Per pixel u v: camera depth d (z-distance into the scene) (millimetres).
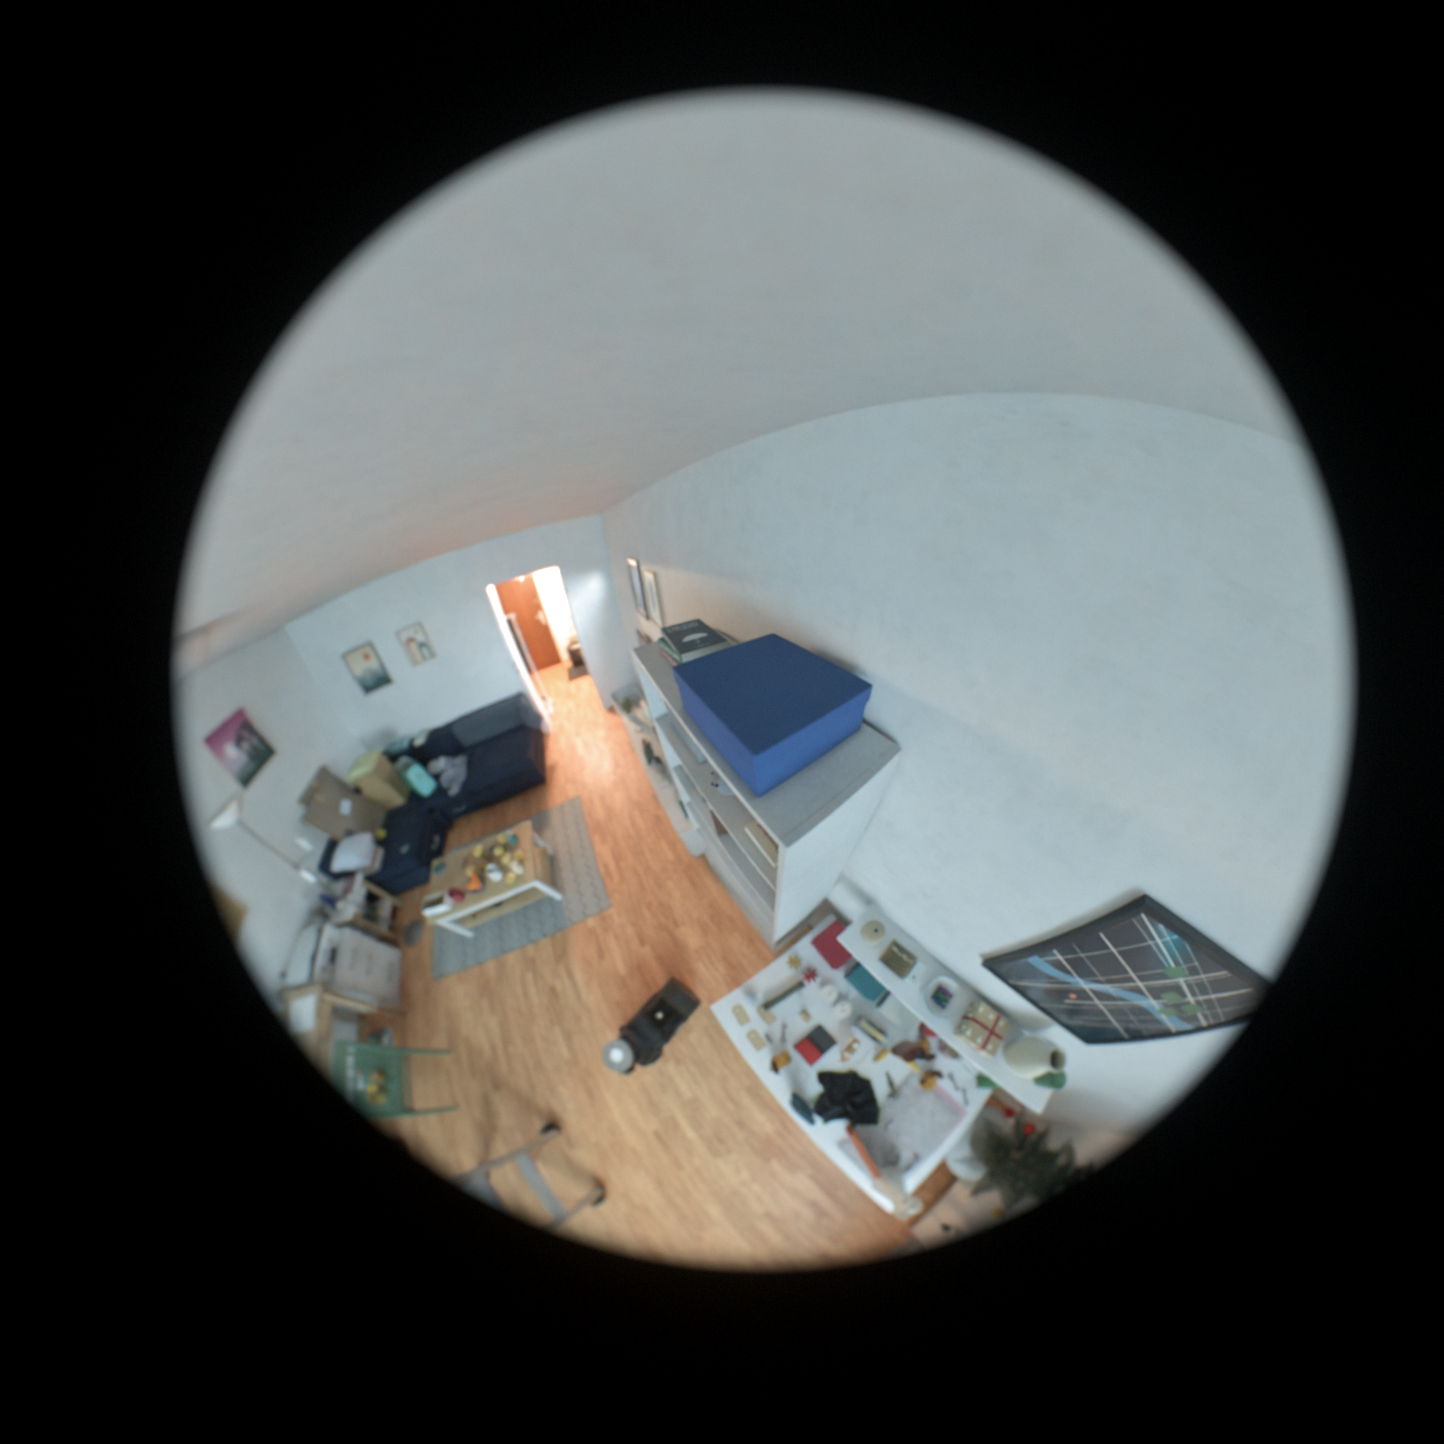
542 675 4437
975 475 256
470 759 2139
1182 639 122
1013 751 333
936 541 338
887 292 92
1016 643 294
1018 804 338
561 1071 579
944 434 259
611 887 1701
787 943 1436
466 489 400
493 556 2009
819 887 757
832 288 97
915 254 55
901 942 663
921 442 288
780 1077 492
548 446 350
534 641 4294
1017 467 212
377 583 1282
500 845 1419
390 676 1612
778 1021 683
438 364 74
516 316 73
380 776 1312
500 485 478
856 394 277
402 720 1805
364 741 1494
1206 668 103
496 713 2367
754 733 397
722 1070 760
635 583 1916
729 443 558
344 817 884
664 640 810
